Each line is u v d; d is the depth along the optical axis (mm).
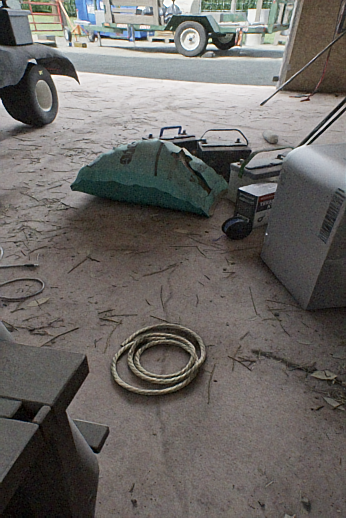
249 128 3002
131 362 922
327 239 949
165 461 738
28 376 228
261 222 1568
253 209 1507
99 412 821
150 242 1446
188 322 1059
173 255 1366
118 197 1719
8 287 1191
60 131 2824
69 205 1727
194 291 1182
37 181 1970
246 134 2850
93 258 1342
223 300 1146
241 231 1446
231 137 2778
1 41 2498
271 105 3756
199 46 7382
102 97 3995
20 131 2781
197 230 1537
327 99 3970
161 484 707
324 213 948
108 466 731
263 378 900
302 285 1098
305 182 1014
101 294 1164
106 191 1702
